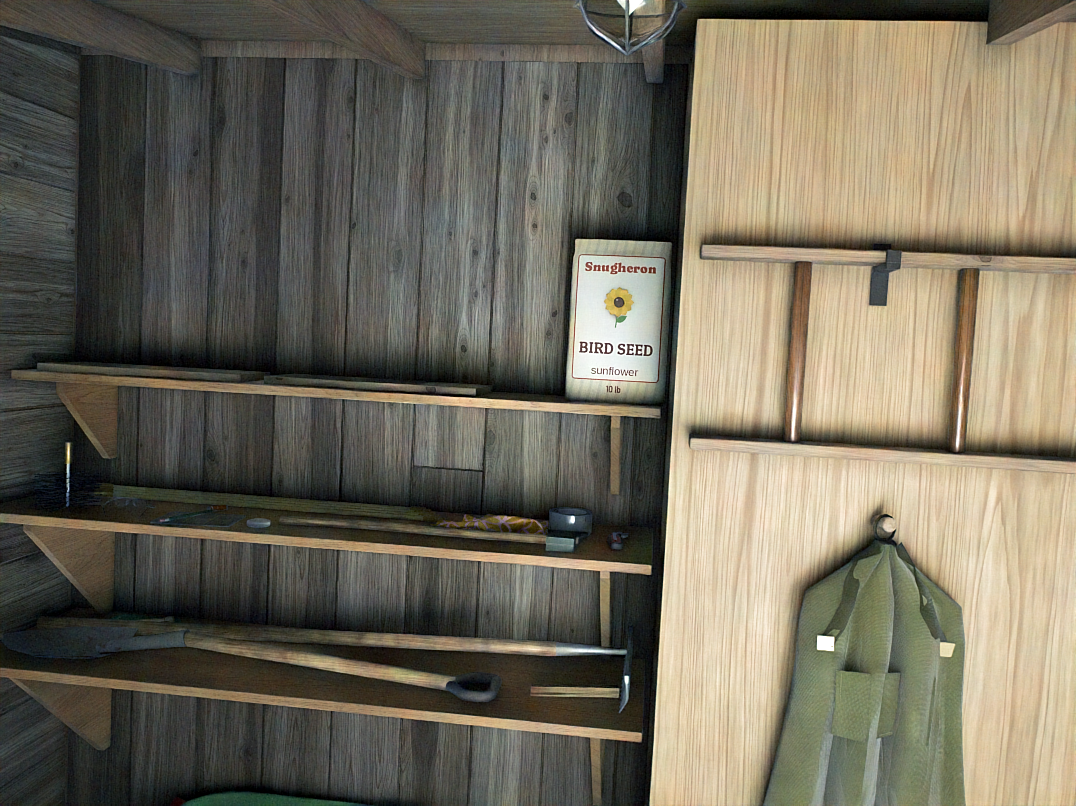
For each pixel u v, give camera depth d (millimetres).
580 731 1919
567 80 2288
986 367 1635
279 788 2493
